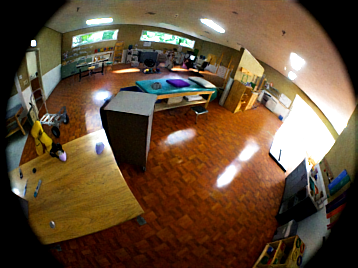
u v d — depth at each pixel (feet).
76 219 0.990
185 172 5.520
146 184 4.571
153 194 4.330
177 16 8.999
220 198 4.821
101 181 1.852
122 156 4.392
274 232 3.163
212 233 3.446
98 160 2.155
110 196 1.714
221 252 2.692
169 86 7.364
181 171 5.509
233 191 5.217
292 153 10.355
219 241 3.142
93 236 1.983
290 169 7.740
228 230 3.576
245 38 9.732
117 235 2.514
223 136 8.387
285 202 4.203
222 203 4.631
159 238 2.969
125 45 17.109
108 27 11.047
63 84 9.222
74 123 5.469
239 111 13.102
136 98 3.680
